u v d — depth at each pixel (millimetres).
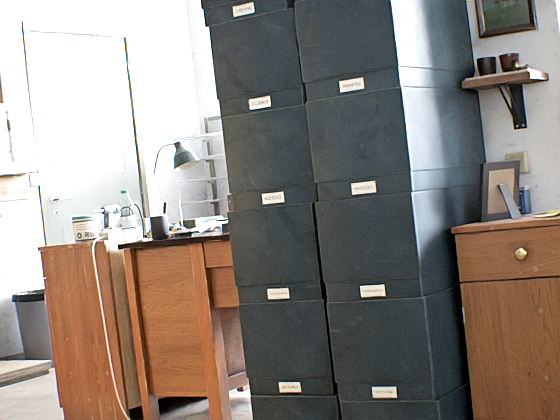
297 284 3292
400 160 2998
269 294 3348
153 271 4530
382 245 3045
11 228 6954
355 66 3048
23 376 6233
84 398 4709
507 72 3240
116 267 4619
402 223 3008
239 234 3386
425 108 3095
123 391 4587
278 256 3316
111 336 4598
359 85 3050
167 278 4494
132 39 8138
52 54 7408
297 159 3254
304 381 3306
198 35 8695
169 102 8452
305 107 3227
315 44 3111
